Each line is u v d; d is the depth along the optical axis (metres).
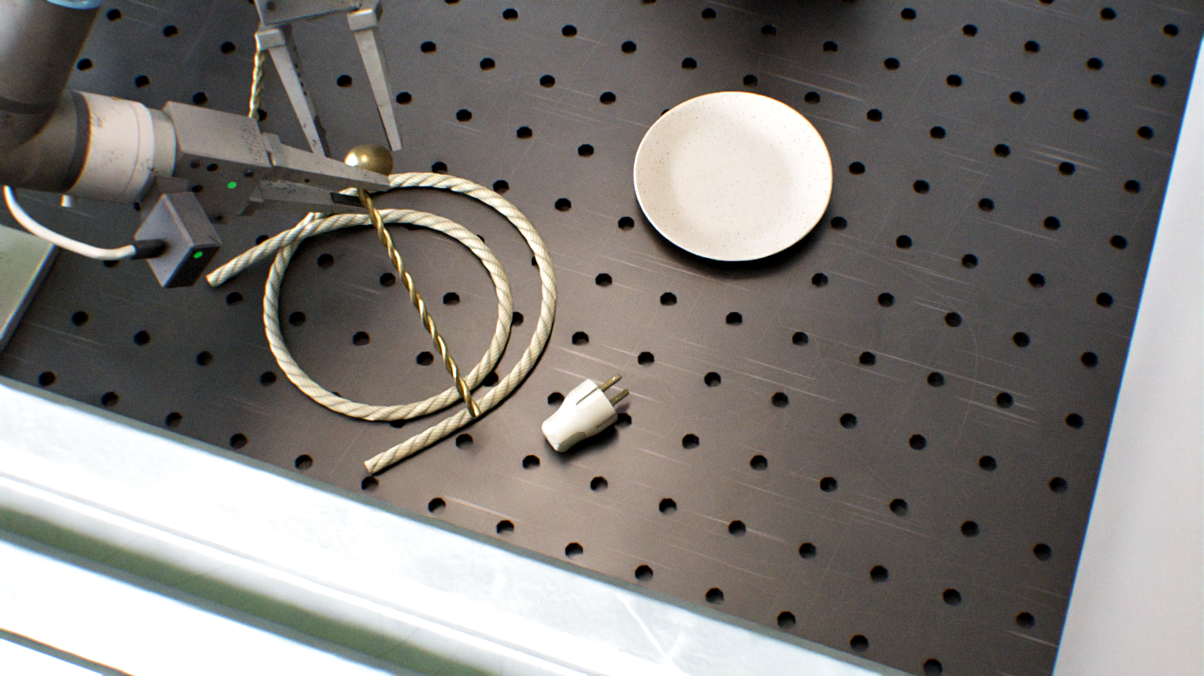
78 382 1.239
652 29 1.376
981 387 1.231
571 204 1.303
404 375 1.239
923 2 1.386
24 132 0.970
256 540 0.139
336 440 1.216
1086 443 1.210
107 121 1.012
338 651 0.135
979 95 1.345
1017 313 1.258
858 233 1.289
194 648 0.135
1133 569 0.951
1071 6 1.383
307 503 0.140
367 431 1.219
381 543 0.138
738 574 1.169
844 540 1.179
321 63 1.364
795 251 1.283
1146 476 1.002
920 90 1.348
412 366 1.242
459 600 0.136
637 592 0.137
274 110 1.344
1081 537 1.179
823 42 1.369
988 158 1.318
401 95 1.355
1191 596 0.781
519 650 0.138
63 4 0.922
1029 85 1.349
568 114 1.340
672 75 1.356
